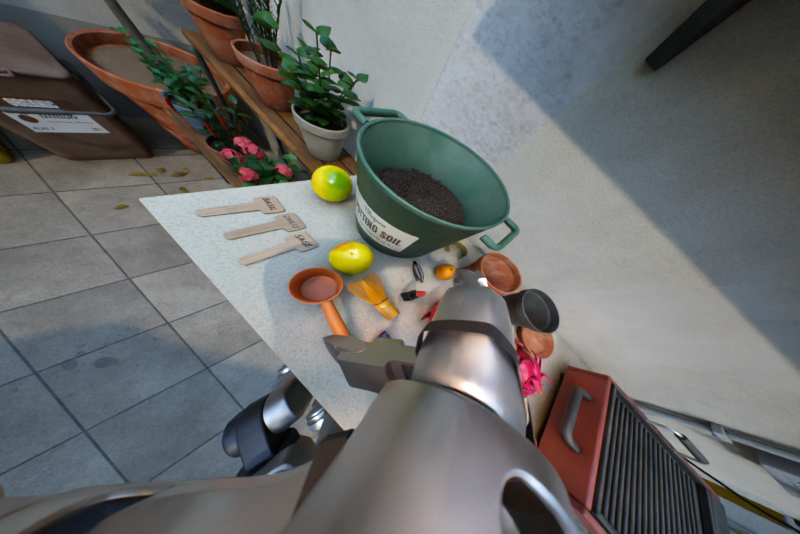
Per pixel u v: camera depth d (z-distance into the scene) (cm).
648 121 21.2
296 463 26.7
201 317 79.3
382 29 34.0
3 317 59.9
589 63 21.5
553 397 39.7
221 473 65.0
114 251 76.6
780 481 32.2
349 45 40.4
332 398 24.0
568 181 29.3
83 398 59.9
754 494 40.7
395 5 30.5
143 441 61.2
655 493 29.5
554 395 40.1
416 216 19.2
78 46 68.0
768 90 16.2
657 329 33.7
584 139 25.4
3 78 57.8
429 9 28.0
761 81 16.2
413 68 34.5
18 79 59.2
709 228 22.9
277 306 25.6
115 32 74.4
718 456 40.9
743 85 16.7
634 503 26.8
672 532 27.7
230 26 49.9
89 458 56.2
